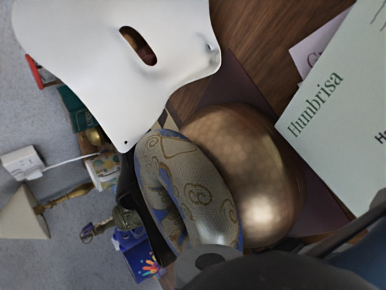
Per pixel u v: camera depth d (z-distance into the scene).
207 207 0.169
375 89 0.132
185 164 0.177
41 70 0.589
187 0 0.206
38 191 1.165
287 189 0.194
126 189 0.457
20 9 0.177
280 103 0.203
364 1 0.121
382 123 0.135
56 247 1.211
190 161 0.178
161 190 0.244
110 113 0.266
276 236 0.210
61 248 1.215
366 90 0.135
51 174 1.085
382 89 0.129
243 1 0.195
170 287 0.906
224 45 0.230
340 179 0.169
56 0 0.183
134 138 0.268
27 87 0.610
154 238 0.378
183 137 0.196
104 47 0.235
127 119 0.267
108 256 1.251
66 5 0.189
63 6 0.189
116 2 0.204
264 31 0.190
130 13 0.213
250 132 0.198
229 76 0.238
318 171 0.181
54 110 0.736
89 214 1.301
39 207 0.987
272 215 0.195
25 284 1.129
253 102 0.226
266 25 0.186
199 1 0.205
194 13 0.214
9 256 1.153
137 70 0.246
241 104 0.229
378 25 0.120
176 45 0.228
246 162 0.191
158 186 0.240
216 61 0.232
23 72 0.567
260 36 0.194
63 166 1.080
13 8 0.174
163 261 0.376
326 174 0.176
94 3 0.198
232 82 0.238
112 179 0.688
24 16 0.182
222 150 0.197
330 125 0.160
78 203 1.308
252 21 0.195
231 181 0.193
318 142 0.172
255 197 0.190
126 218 0.694
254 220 0.196
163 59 0.229
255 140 0.195
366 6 0.121
